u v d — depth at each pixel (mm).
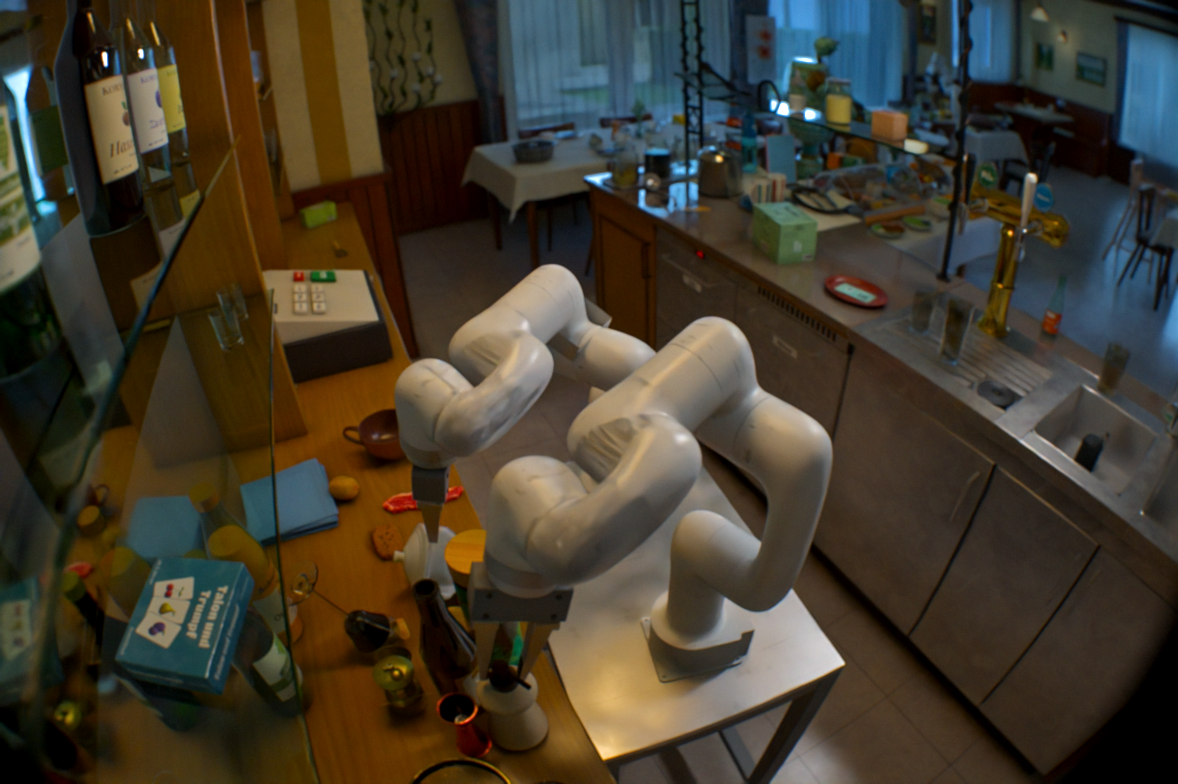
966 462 1179
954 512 1181
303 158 2664
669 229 2227
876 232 2392
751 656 814
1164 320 2840
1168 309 2958
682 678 796
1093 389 1093
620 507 469
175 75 748
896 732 1230
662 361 570
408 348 3234
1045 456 947
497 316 747
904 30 6173
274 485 1066
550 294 785
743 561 665
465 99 4788
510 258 4398
